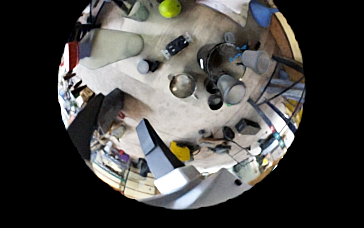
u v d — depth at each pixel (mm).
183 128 1604
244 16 196
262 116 871
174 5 170
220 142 1362
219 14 220
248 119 1552
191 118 1480
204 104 376
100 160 2206
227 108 1387
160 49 284
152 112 1445
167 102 1343
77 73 1120
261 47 252
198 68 311
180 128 1606
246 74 312
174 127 1597
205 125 1565
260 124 1714
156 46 280
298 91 330
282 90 688
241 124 1444
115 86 1251
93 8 484
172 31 258
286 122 441
